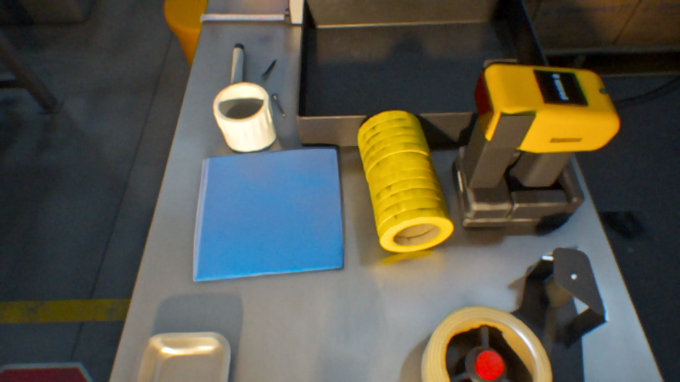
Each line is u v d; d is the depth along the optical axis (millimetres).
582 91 380
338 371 427
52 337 1352
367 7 685
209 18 734
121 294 1420
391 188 456
